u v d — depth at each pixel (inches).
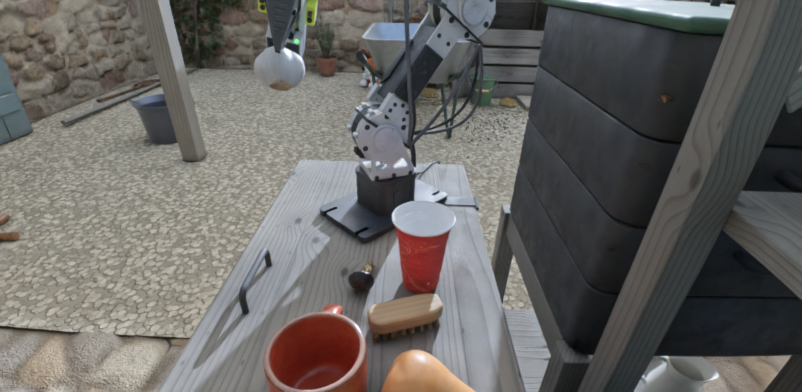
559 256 23.40
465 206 28.02
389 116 22.83
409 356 13.81
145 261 51.79
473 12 21.61
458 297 19.97
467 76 124.36
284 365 14.45
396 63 23.69
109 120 100.55
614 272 18.53
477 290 20.45
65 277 48.60
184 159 79.20
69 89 110.24
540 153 27.31
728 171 12.03
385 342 17.40
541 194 26.84
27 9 94.65
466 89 126.47
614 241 17.92
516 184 32.96
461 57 84.90
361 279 19.38
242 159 81.03
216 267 51.12
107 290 46.85
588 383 19.20
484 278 21.28
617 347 16.74
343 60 156.32
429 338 17.65
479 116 110.14
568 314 21.85
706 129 12.09
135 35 137.51
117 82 128.43
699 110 12.41
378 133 22.95
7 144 85.34
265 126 98.99
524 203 30.59
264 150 85.36
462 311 19.13
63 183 70.32
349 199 27.59
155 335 41.26
